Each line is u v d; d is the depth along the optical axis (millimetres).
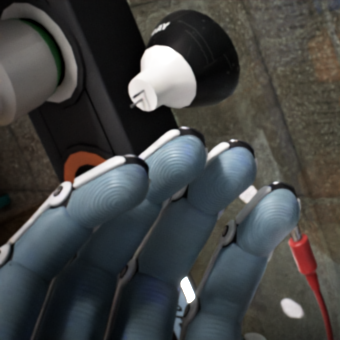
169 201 177
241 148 167
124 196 138
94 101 296
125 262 164
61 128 320
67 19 282
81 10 283
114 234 160
